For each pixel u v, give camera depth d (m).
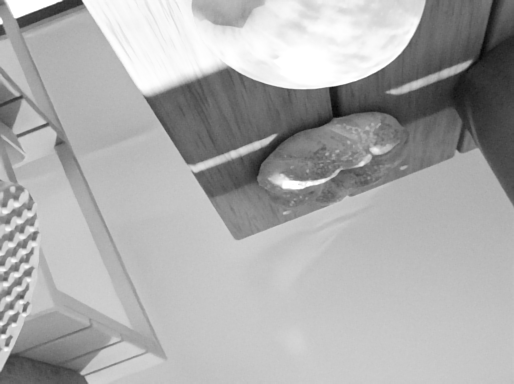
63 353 0.470
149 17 0.254
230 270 0.669
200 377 0.614
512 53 0.355
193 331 0.641
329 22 0.189
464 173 0.673
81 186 0.709
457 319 0.594
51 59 0.896
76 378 0.501
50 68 0.886
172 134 0.334
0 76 0.619
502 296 0.596
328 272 0.646
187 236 0.701
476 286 0.607
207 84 0.306
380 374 0.581
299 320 0.625
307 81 0.212
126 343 0.501
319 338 0.611
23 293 0.110
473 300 0.600
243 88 0.318
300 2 0.187
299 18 0.189
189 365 0.623
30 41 0.926
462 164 0.680
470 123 0.383
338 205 0.684
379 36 0.197
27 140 0.721
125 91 0.834
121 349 0.511
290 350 0.611
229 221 0.455
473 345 0.578
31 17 0.940
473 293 0.604
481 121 0.369
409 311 0.607
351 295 0.628
